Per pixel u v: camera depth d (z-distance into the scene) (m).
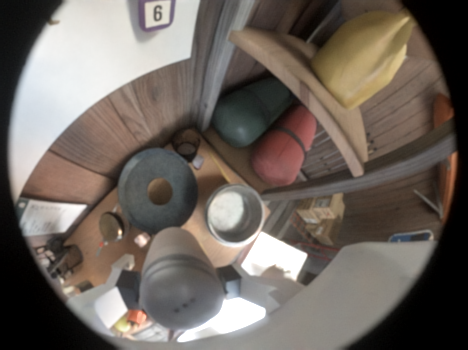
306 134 0.442
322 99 0.161
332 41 0.139
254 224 0.352
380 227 0.764
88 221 0.213
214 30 0.179
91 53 0.055
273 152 0.375
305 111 0.506
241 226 0.374
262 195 0.461
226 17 0.143
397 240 0.394
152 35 0.100
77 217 0.182
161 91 0.224
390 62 0.067
